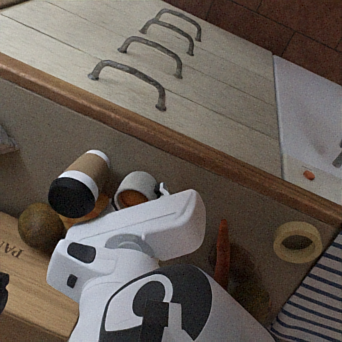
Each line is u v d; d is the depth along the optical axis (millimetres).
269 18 1222
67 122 539
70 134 551
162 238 431
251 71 955
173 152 529
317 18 1190
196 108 673
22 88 523
